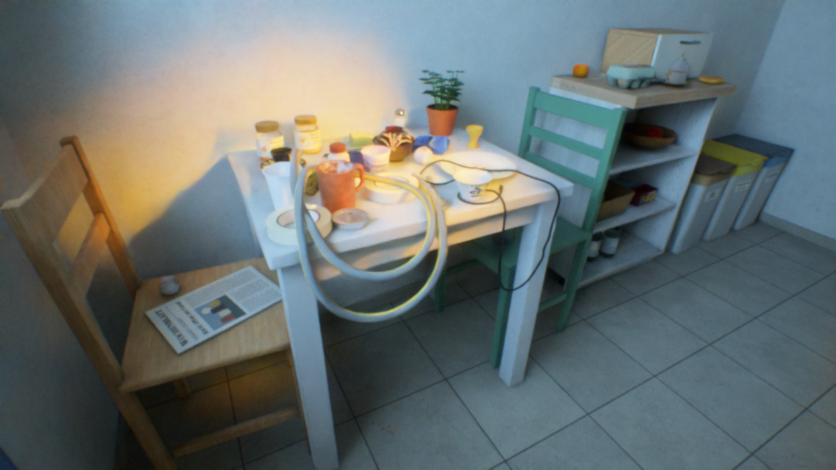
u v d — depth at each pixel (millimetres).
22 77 950
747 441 1278
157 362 917
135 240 1225
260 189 1012
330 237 827
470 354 1567
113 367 840
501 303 1370
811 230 2340
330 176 863
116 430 1201
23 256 908
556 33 1605
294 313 869
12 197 924
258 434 1268
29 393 794
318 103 1299
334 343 1600
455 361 1536
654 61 1553
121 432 1198
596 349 1602
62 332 1010
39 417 808
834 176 2200
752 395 1428
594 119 1346
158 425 1283
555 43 1624
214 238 1335
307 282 850
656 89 1496
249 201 955
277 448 1231
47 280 714
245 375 1458
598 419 1338
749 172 2137
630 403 1393
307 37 1200
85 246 878
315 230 783
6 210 644
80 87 1009
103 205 1009
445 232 885
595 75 1689
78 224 1137
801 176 2327
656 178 2004
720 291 1930
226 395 1385
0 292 782
